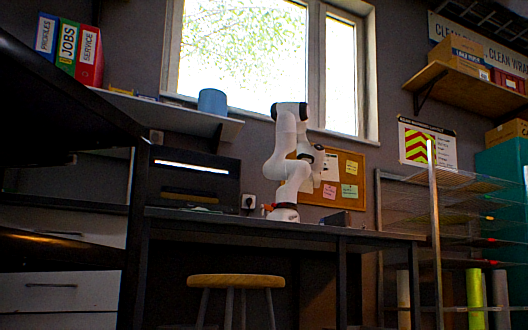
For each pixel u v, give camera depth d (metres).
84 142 1.166
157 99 1.945
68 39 1.767
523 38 3.959
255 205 2.388
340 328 1.790
